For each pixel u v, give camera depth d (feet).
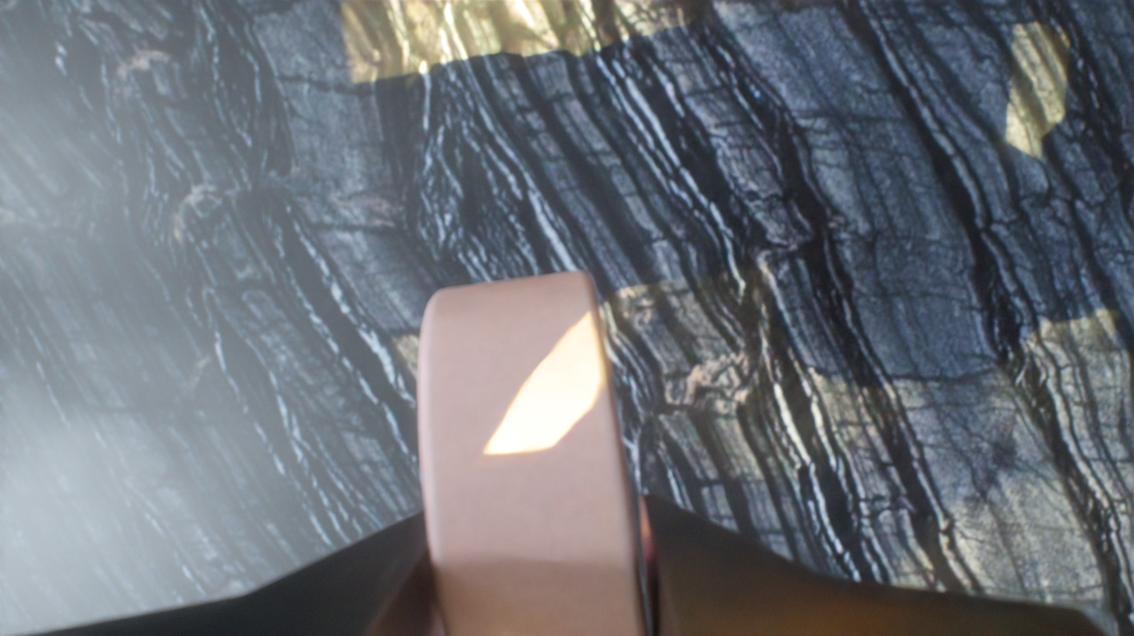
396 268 0.805
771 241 0.809
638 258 0.808
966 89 0.795
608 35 0.783
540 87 0.787
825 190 0.804
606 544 0.330
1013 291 0.819
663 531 0.357
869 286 0.816
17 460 0.820
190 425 0.819
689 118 0.793
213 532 0.833
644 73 0.788
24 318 0.804
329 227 0.799
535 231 0.803
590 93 0.789
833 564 0.850
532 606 0.332
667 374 0.823
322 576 0.314
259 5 0.773
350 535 0.836
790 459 0.835
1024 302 0.821
